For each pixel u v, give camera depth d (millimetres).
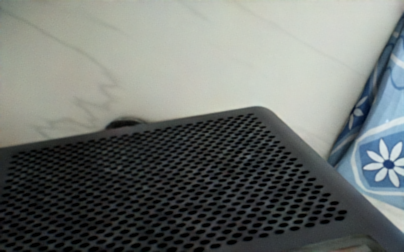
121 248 110
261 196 125
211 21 267
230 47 273
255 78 281
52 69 282
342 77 279
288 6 263
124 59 278
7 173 147
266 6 263
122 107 291
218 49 274
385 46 269
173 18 267
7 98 291
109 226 119
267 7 263
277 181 131
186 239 110
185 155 149
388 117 266
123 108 292
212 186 131
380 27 266
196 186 133
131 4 265
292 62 276
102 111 293
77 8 267
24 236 116
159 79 283
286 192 125
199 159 146
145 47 275
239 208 120
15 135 302
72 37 274
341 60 275
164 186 133
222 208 122
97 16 268
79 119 296
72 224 119
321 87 282
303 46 272
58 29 272
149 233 115
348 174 287
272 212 118
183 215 119
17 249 113
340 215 114
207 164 143
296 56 274
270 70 278
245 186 130
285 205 120
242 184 131
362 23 265
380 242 104
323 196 124
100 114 294
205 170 139
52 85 287
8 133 301
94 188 135
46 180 141
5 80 286
